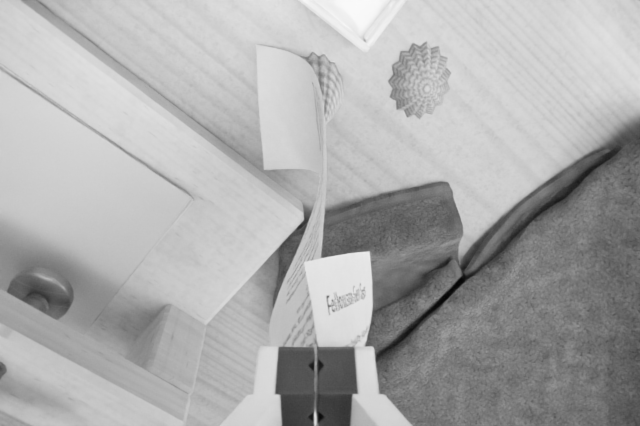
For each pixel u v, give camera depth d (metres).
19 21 0.262
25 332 0.245
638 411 0.331
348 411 0.138
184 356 0.306
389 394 0.354
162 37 0.288
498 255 0.341
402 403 0.358
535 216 0.343
